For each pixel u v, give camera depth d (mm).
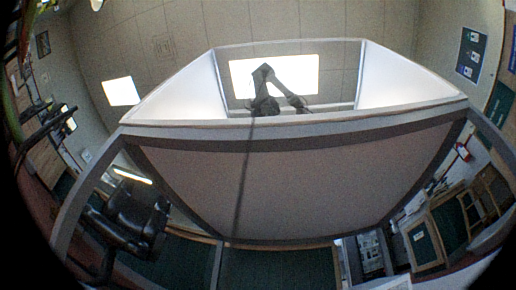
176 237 1001
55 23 1107
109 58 2137
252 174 477
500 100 435
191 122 398
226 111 1568
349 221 749
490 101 556
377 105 1133
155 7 1819
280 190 523
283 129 370
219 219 715
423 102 374
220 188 530
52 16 932
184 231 1072
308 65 2237
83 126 2201
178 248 899
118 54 2115
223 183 511
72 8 1464
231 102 2535
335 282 635
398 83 854
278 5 1887
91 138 2406
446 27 1306
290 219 673
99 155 273
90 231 574
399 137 411
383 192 582
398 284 196
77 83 2098
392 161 467
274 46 2134
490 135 201
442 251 446
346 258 2089
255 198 557
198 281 638
